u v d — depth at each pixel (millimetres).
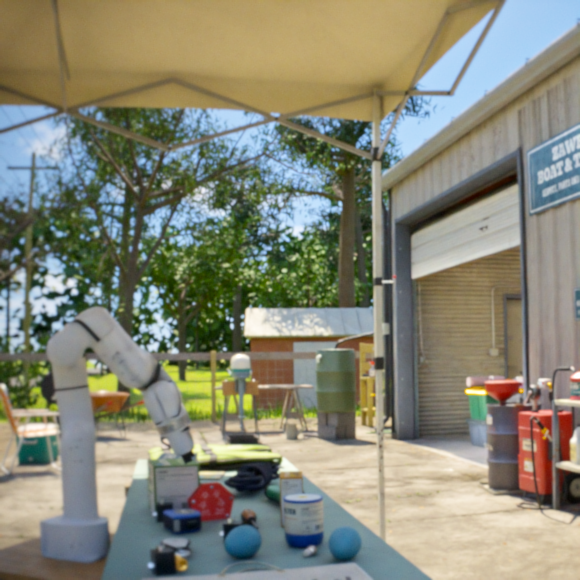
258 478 2003
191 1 2876
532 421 5575
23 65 3035
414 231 11124
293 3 3026
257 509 1814
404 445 10171
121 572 1216
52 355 1515
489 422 6568
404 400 10821
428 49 2887
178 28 3000
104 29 2941
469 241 9017
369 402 12901
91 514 1526
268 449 2719
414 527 5158
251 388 10764
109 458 8631
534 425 5914
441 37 2857
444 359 11245
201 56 3194
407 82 3254
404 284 10935
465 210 9117
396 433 10872
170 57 3171
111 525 5040
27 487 6395
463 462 8406
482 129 8135
